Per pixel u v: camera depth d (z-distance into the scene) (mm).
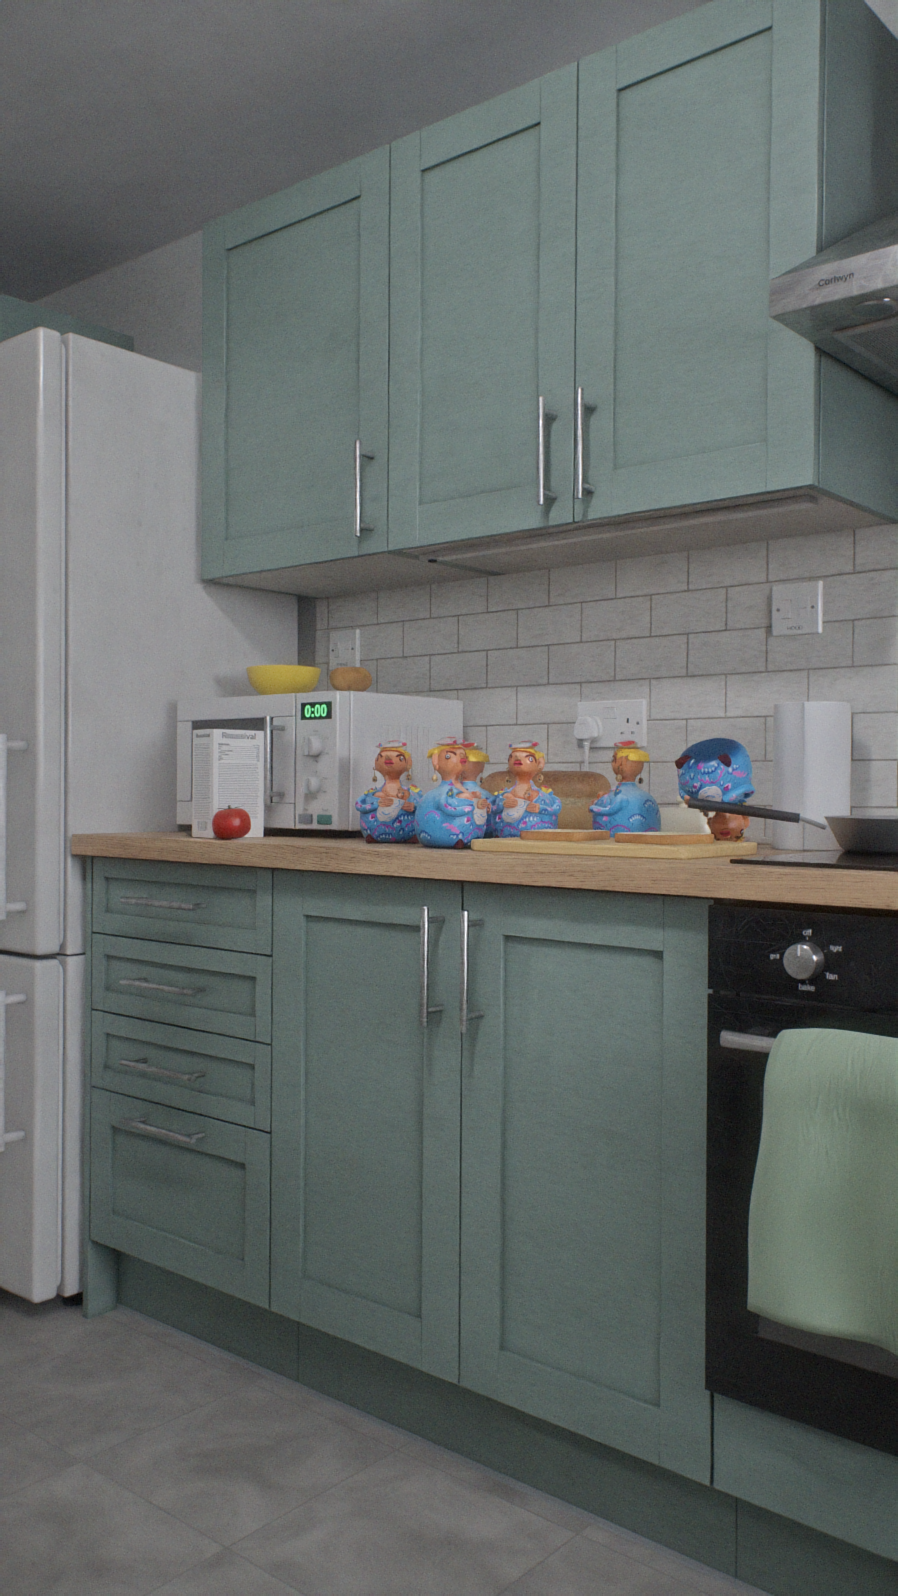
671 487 1916
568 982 1722
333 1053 2012
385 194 2291
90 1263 2427
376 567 2458
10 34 2338
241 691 2746
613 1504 1746
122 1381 2175
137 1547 1705
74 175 2869
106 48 2378
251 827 2295
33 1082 2391
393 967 1929
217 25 2303
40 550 2381
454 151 2188
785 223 1799
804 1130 1384
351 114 2599
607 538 2158
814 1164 1383
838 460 1830
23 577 2410
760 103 1832
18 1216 2423
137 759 2546
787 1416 1489
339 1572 1653
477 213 2166
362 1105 1971
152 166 2823
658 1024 1633
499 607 2537
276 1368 2182
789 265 1795
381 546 2299
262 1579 1638
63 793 2433
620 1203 1670
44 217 3081
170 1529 1746
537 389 2085
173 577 2608
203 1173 2218
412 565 2433
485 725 2561
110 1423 2033
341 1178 2001
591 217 2008
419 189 2239
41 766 2385
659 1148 1632
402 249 2265
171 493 2602
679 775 1912
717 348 1876
